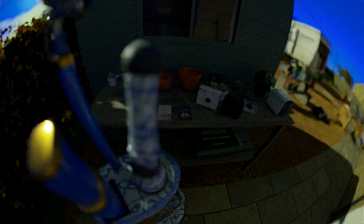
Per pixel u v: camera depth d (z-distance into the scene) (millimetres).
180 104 789
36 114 873
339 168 1021
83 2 136
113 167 524
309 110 2545
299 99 2906
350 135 1727
